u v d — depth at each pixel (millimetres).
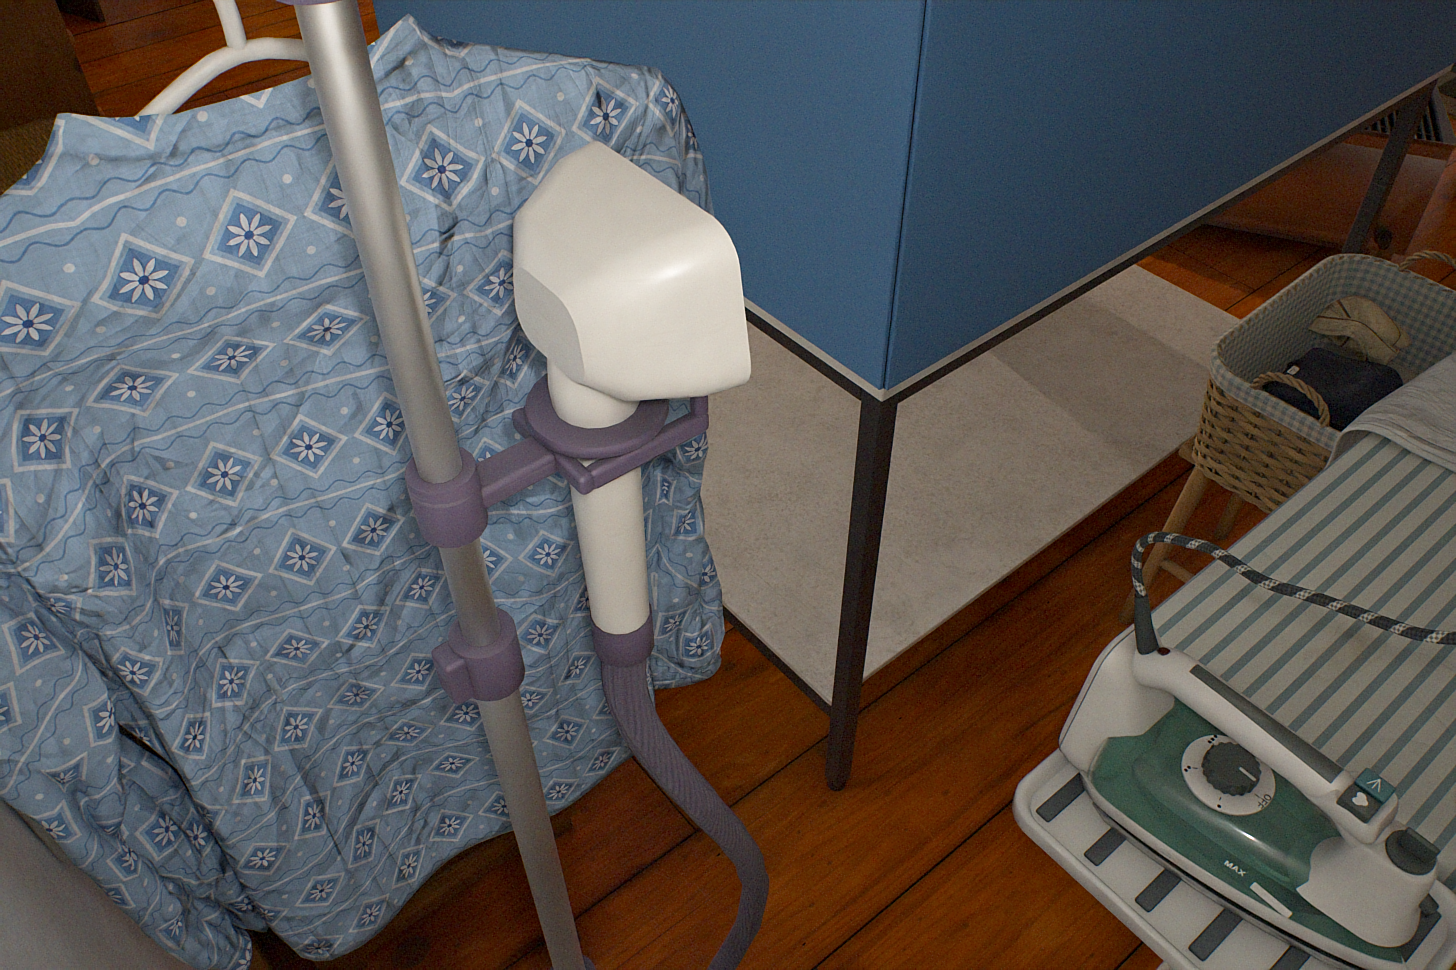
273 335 528
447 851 893
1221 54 1299
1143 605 810
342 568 636
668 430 526
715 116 1229
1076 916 1690
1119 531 2260
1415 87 1789
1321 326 1729
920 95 989
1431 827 855
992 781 1857
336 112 363
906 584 1865
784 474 2054
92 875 617
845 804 1829
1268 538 1074
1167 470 2386
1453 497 1112
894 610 1825
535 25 1441
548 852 712
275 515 599
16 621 509
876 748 1904
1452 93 3685
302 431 575
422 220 530
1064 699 1972
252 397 553
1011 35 1024
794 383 2240
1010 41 1028
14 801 547
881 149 1050
